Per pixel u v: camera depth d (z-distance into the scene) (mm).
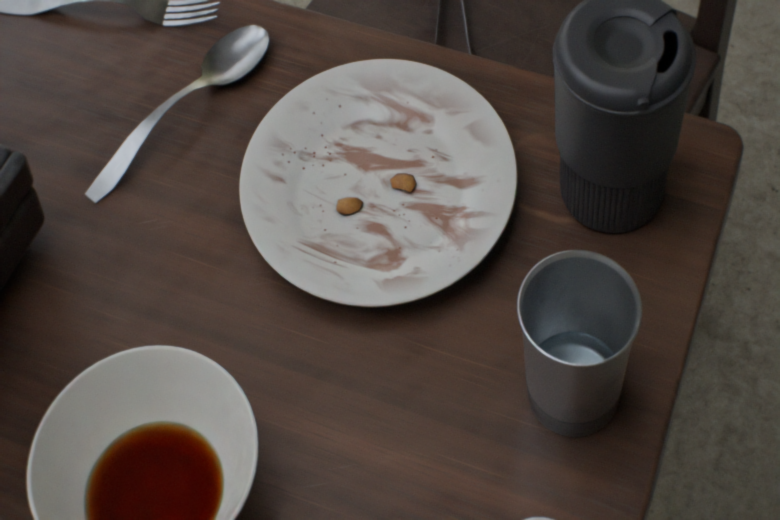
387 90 1062
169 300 984
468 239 982
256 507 894
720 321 1852
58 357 964
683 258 979
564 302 911
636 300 861
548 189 1019
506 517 881
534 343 846
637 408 917
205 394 891
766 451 1746
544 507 883
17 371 960
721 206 1002
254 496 898
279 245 986
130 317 979
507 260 987
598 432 909
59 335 974
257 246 980
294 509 892
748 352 1824
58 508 855
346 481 900
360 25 1118
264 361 953
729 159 1024
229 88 1089
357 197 1010
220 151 1055
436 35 1508
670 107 901
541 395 887
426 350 950
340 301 951
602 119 901
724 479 1729
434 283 957
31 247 1016
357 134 1050
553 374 857
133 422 904
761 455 1743
